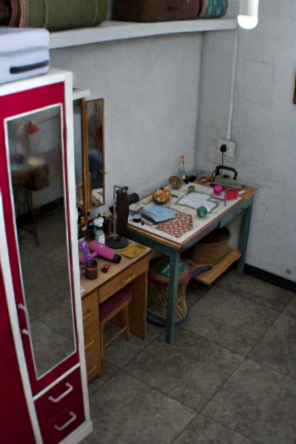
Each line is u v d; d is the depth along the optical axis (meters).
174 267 2.999
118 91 2.943
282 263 3.837
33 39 1.508
